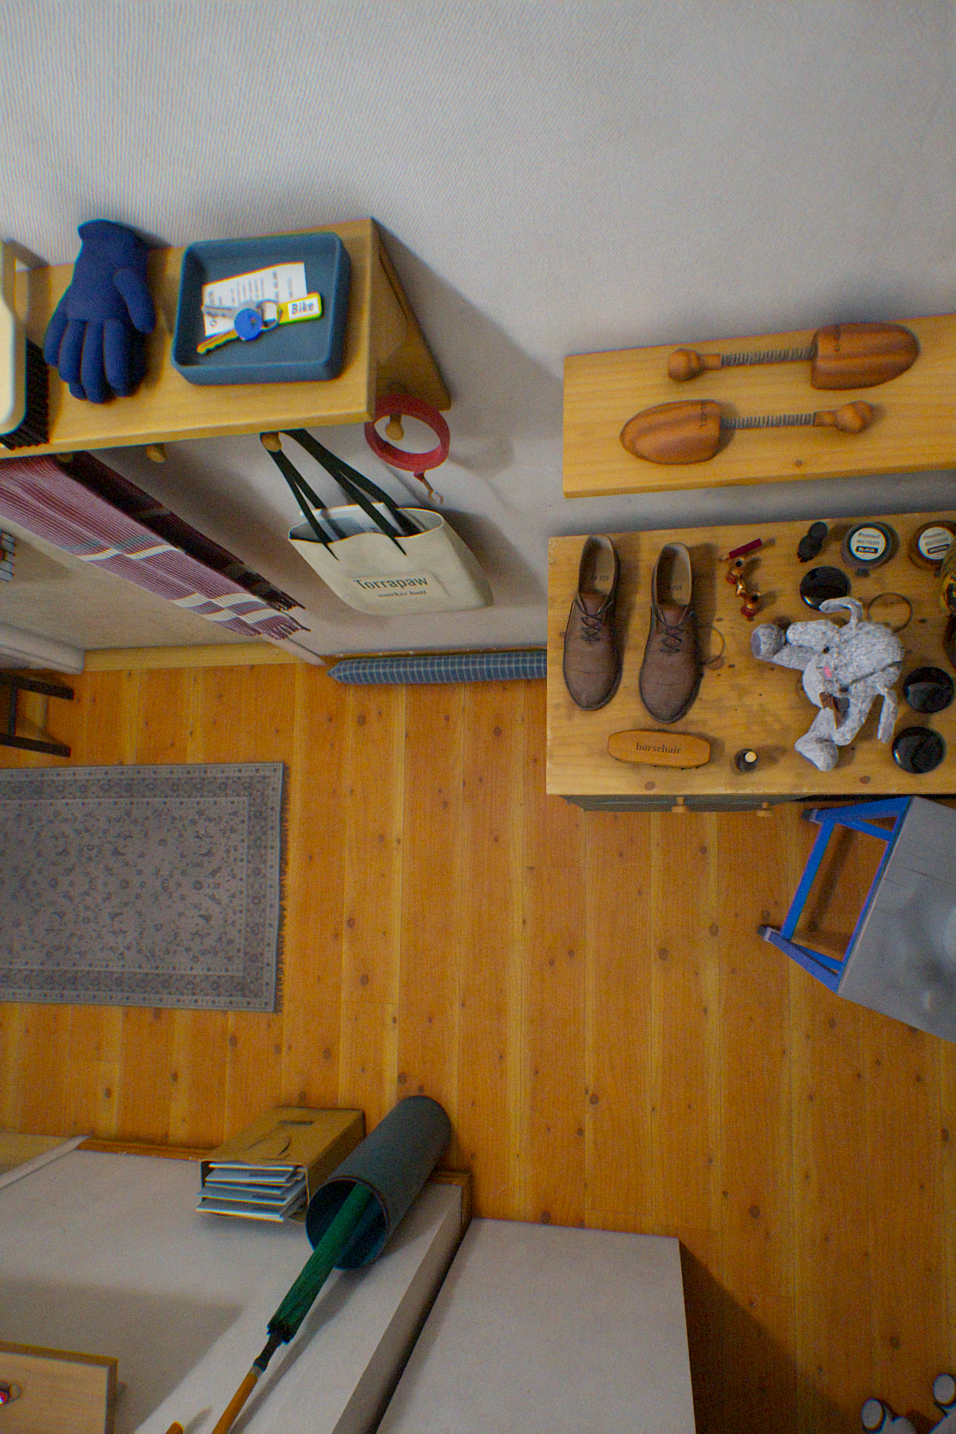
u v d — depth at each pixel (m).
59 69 0.456
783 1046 1.691
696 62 0.449
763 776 1.032
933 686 0.981
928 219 0.561
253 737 1.992
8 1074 2.043
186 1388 1.096
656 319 0.671
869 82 0.460
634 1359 1.302
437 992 1.845
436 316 0.669
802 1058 1.682
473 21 0.427
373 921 1.890
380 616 1.577
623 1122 1.741
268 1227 1.549
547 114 0.482
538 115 0.483
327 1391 1.092
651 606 1.016
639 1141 1.731
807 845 1.717
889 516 1.030
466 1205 1.751
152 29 0.433
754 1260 1.666
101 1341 1.196
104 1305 1.288
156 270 0.591
